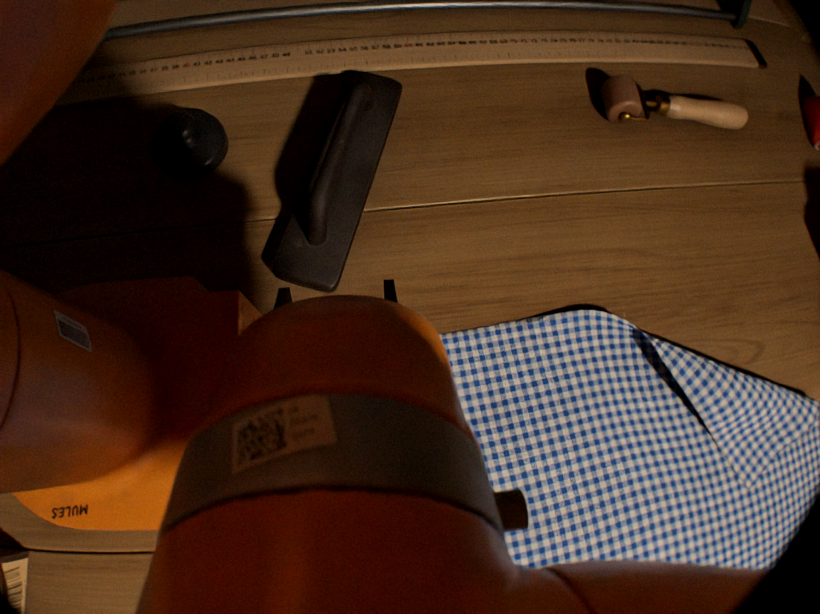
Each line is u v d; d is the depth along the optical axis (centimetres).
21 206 32.1
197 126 33.0
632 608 5.5
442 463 8.0
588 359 29.1
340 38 38.7
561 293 30.8
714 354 29.5
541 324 29.7
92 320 16.9
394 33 39.1
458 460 8.4
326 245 29.6
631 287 31.1
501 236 32.2
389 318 12.9
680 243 32.5
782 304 30.9
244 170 33.6
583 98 37.1
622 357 29.2
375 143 32.7
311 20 39.4
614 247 32.2
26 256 30.6
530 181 33.9
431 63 37.2
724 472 26.5
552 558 24.8
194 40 38.3
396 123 35.5
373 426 8.0
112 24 39.1
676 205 33.7
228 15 37.8
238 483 7.2
